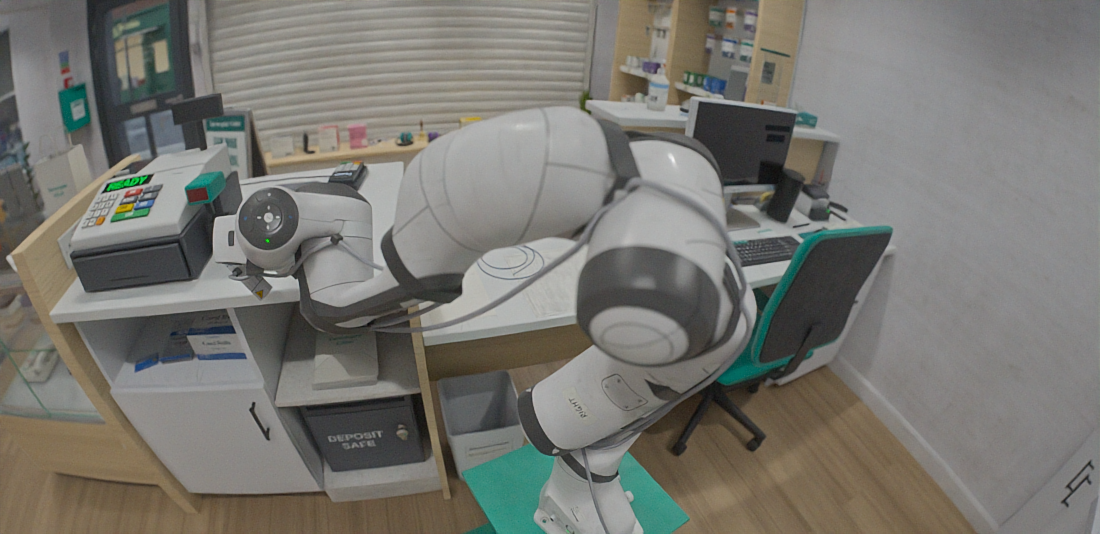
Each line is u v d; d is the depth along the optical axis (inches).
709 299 10.25
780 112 53.07
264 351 35.01
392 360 41.93
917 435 50.99
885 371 59.70
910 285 54.78
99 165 89.46
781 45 68.78
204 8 82.28
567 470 24.54
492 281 41.93
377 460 46.63
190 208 27.29
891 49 50.93
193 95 95.14
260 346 34.16
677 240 10.62
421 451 48.12
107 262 22.67
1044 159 28.47
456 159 12.32
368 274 19.33
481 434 45.74
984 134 37.97
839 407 63.21
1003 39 30.29
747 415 63.03
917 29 44.76
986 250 40.14
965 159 42.14
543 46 124.73
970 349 42.81
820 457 54.21
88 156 84.60
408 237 13.99
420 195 13.20
